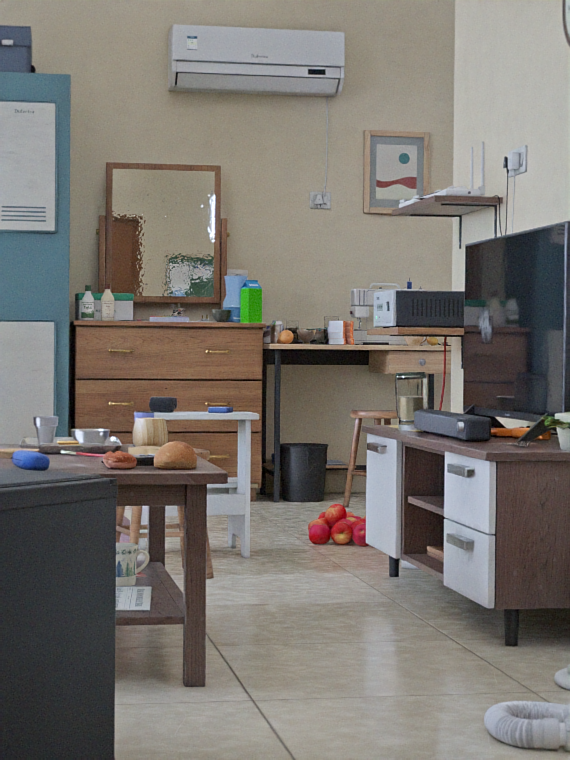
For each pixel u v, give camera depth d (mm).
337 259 7906
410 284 7710
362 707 3146
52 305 7167
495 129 5328
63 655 2547
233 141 7802
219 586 4747
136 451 3810
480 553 3814
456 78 5796
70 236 7672
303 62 7636
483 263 4665
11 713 2445
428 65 7967
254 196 7826
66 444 3898
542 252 4151
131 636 3904
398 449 4646
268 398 7859
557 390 4028
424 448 4406
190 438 7328
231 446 7362
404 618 4205
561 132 4692
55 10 7637
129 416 7276
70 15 7650
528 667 3563
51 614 2520
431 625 4100
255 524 6457
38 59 7628
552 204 4766
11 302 7135
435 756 2769
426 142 7946
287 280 7864
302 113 7859
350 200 7911
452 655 3696
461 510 3975
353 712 3102
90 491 2593
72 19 7652
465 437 4115
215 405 7345
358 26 7900
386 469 4762
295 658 3643
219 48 7563
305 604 4423
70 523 2556
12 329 7136
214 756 2755
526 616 4254
